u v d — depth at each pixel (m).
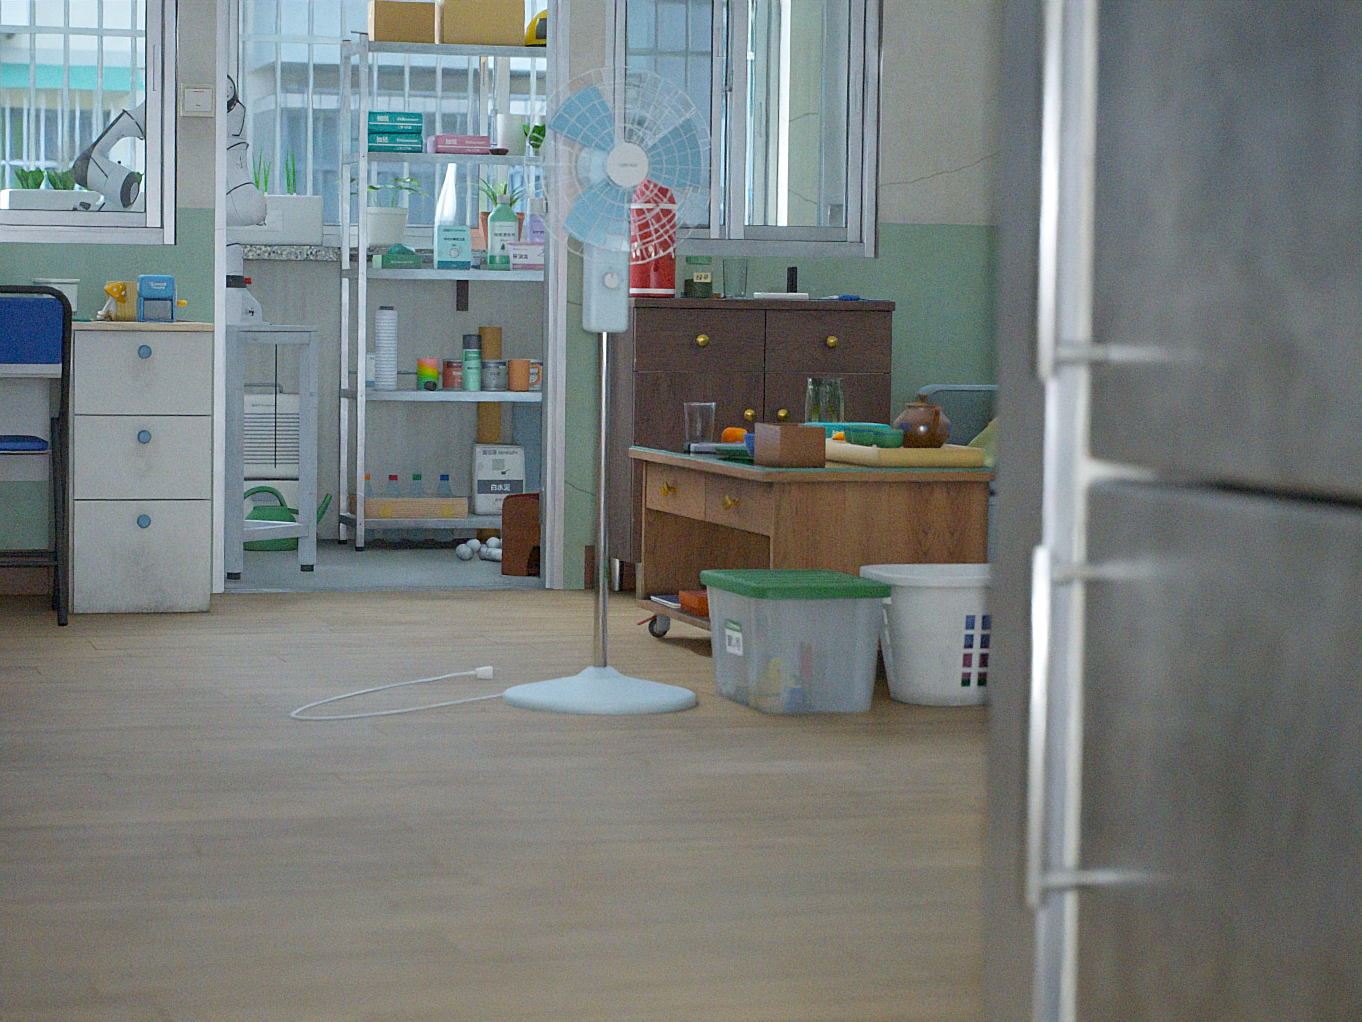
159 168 8.707
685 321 8.694
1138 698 2.564
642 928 4.165
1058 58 2.586
